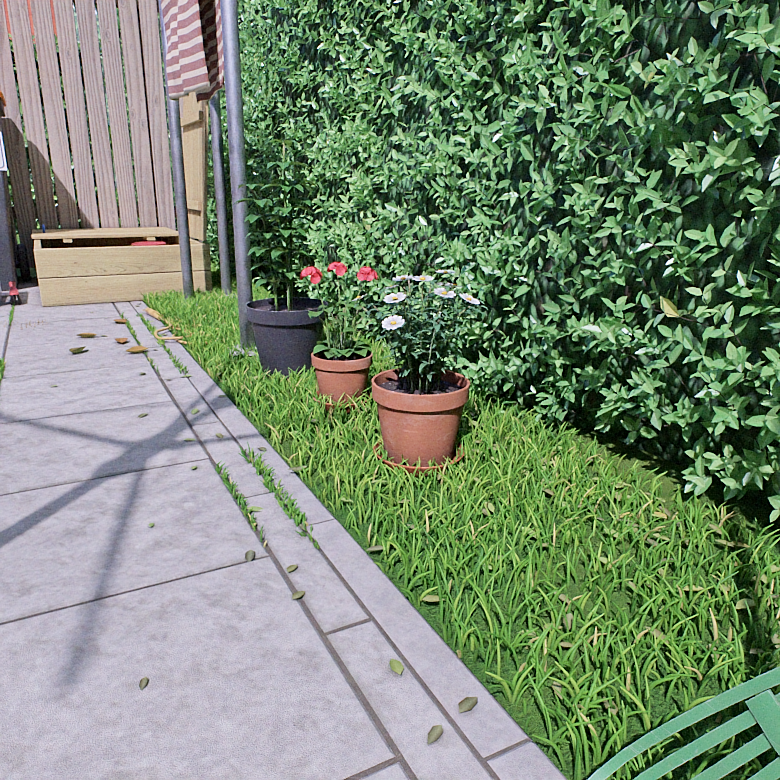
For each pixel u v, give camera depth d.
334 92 2.162
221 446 1.351
